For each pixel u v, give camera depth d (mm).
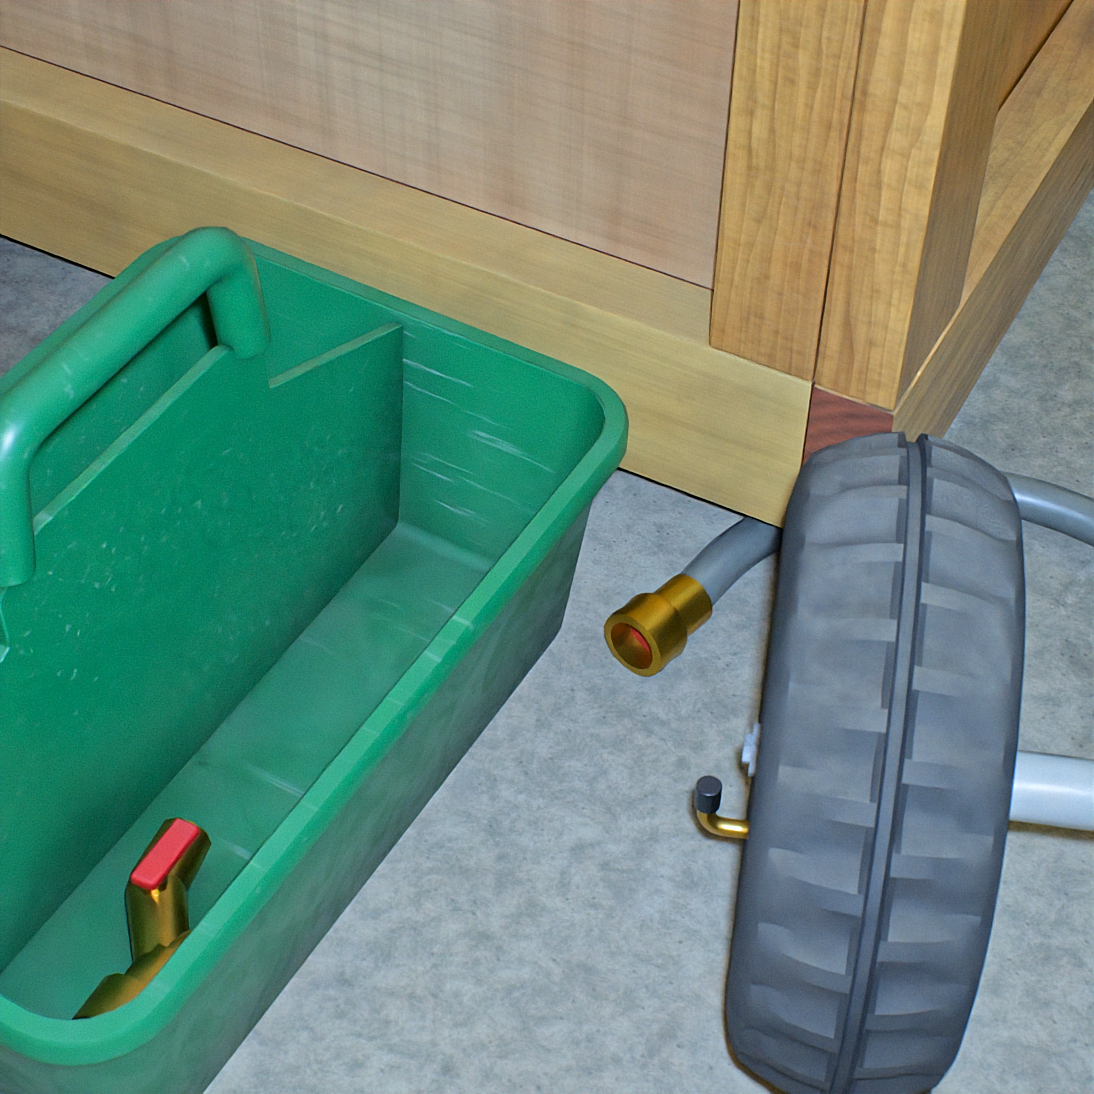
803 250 935
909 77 854
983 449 1152
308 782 989
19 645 832
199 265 833
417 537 1094
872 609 735
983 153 945
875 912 724
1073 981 926
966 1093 888
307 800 822
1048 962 932
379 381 1020
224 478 924
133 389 1057
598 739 1012
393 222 1059
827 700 726
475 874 959
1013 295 1132
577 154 1014
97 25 1113
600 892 953
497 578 903
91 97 1127
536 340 1049
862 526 761
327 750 1002
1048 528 1112
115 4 1097
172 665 946
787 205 924
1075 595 1080
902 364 951
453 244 1048
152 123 1112
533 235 1054
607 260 1041
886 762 718
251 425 927
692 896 952
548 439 1016
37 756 874
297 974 922
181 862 928
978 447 1153
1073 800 821
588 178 1021
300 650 1043
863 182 897
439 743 950
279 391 938
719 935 939
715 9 926
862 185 898
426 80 1030
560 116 1005
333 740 1006
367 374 1006
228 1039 873
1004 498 790
